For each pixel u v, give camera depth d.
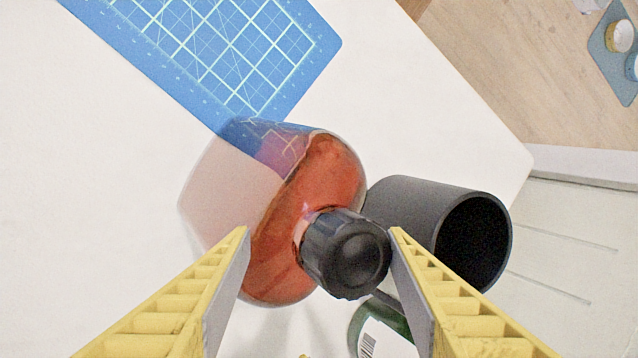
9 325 0.310
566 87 1.793
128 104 0.325
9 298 0.307
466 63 1.553
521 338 0.106
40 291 0.315
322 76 0.389
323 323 0.422
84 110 0.313
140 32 0.320
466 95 0.463
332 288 0.165
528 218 0.572
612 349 0.422
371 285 0.171
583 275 0.481
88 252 0.326
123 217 0.333
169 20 0.327
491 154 0.489
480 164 0.484
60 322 0.323
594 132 1.907
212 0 0.339
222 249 0.166
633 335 0.418
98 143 0.319
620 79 1.932
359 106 0.409
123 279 0.338
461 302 0.124
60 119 0.307
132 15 0.316
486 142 0.484
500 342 0.104
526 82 1.692
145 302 0.123
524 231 0.566
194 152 0.350
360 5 0.397
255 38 0.357
